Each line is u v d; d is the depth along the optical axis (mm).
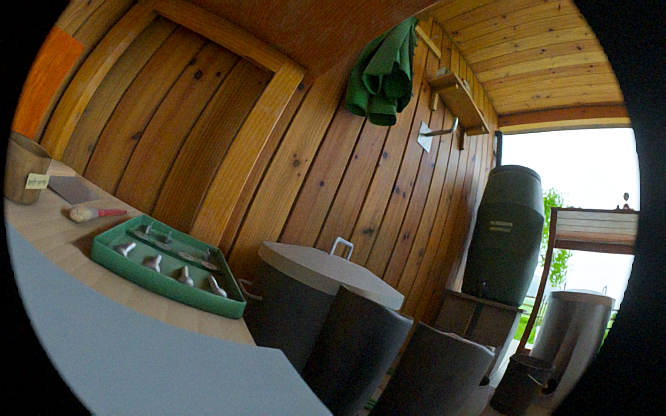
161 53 439
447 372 122
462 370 118
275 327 356
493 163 1562
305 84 673
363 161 794
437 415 109
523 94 1303
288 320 352
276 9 392
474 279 995
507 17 798
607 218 439
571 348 351
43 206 114
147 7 326
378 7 317
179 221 502
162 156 475
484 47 1149
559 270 3465
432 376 127
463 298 984
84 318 56
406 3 284
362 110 755
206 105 530
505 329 706
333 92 726
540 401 317
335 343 215
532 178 941
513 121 1566
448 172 1109
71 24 146
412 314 996
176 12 375
